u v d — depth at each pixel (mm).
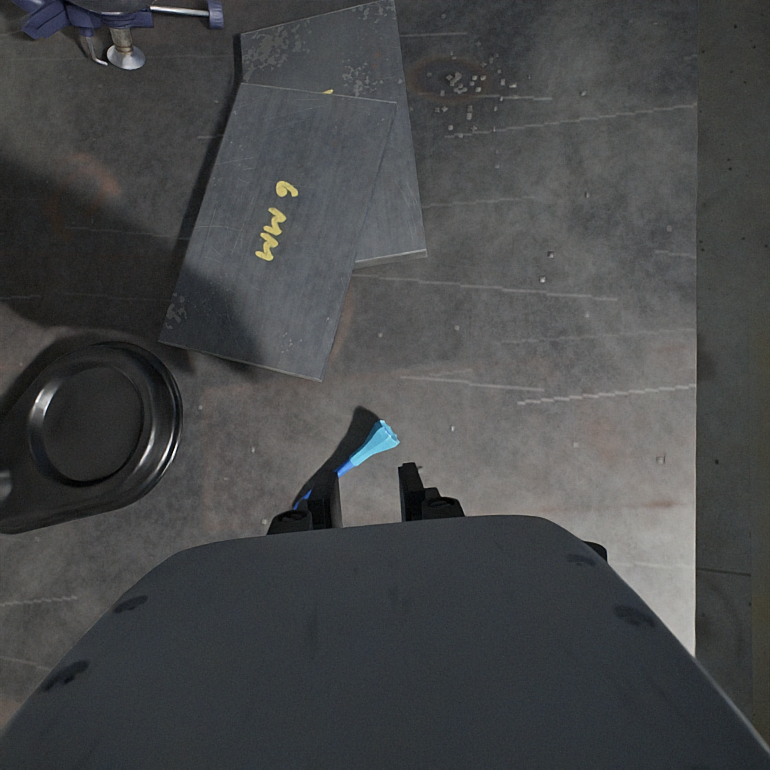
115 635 74
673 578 267
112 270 353
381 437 286
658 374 285
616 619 68
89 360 323
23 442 319
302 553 96
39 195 374
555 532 101
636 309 293
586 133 316
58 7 327
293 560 92
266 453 314
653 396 284
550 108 322
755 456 1061
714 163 1177
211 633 69
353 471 303
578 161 313
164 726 52
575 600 72
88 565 320
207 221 330
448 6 347
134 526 319
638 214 302
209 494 315
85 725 54
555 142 318
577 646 61
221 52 370
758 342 1098
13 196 378
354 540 101
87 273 356
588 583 78
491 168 322
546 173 315
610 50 322
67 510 312
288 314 310
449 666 57
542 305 302
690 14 318
